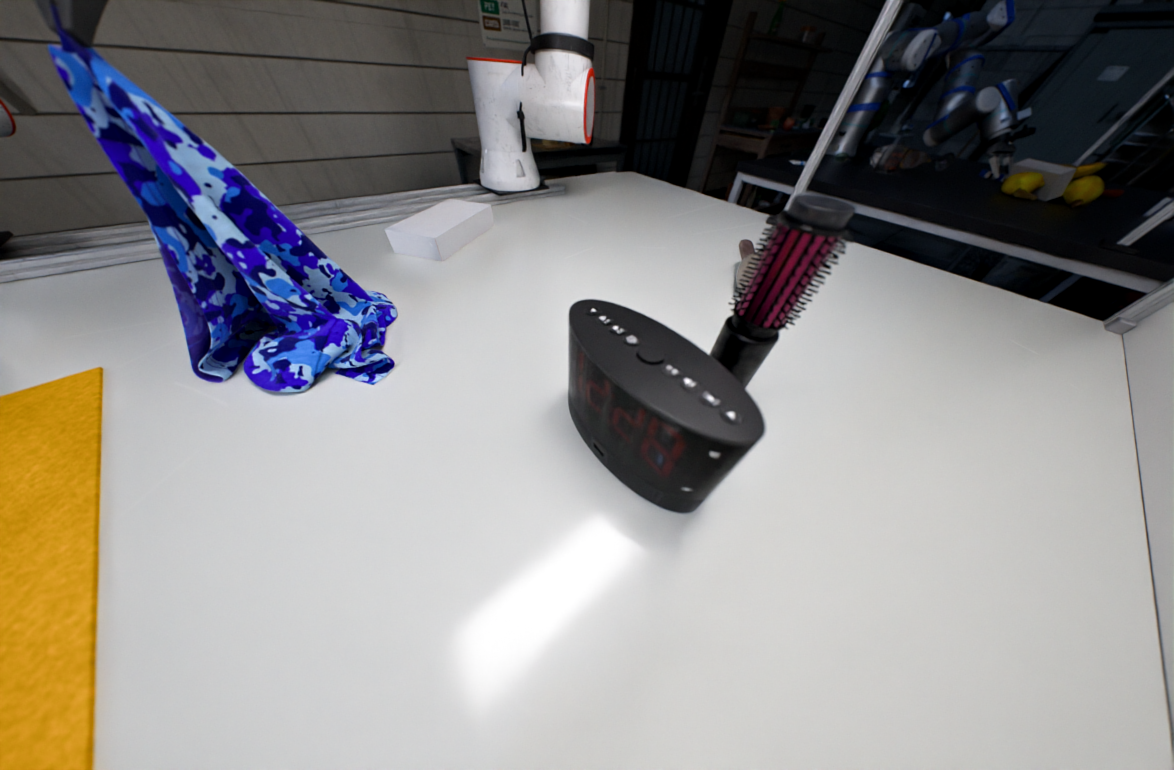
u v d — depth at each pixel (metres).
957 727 0.159
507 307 0.410
